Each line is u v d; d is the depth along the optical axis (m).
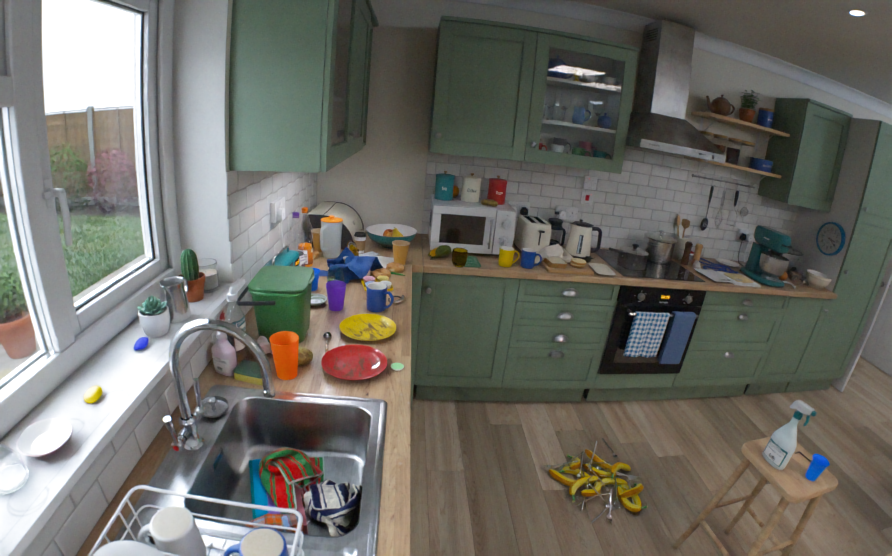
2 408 0.590
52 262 0.735
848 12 1.247
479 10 2.281
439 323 2.365
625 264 2.421
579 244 2.444
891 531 1.456
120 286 1.026
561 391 2.635
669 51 2.157
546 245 2.439
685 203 2.735
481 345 2.424
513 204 2.688
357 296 1.771
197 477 0.804
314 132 1.253
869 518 1.564
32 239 0.673
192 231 1.317
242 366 1.163
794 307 2.431
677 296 2.319
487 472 2.065
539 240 2.420
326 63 1.180
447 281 2.269
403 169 2.620
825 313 2.457
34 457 0.567
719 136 2.429
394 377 1.249
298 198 2.194
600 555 1.586
